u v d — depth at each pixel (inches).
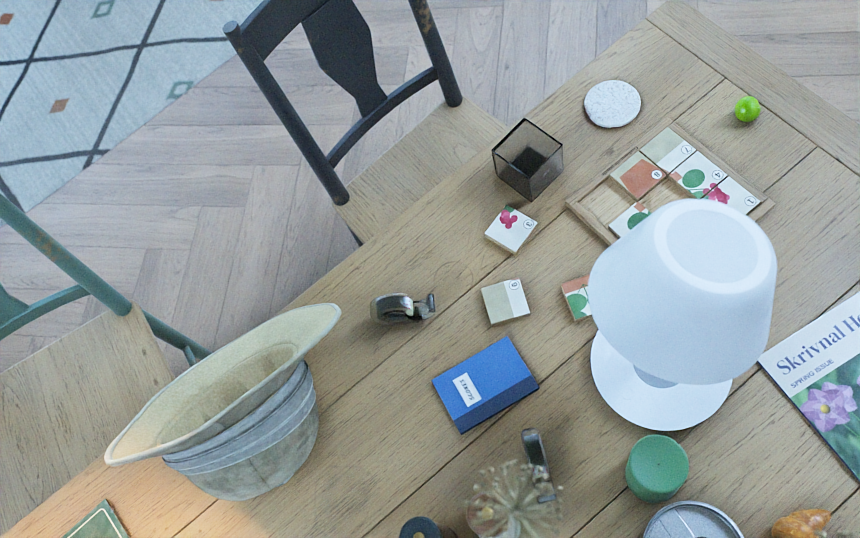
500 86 87.80
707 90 48.94
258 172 89.21
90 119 96.88
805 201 44.87
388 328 46.45
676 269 29.36
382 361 45.71
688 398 41.03
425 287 47.08
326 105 91.27
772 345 41.98
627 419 41.13
